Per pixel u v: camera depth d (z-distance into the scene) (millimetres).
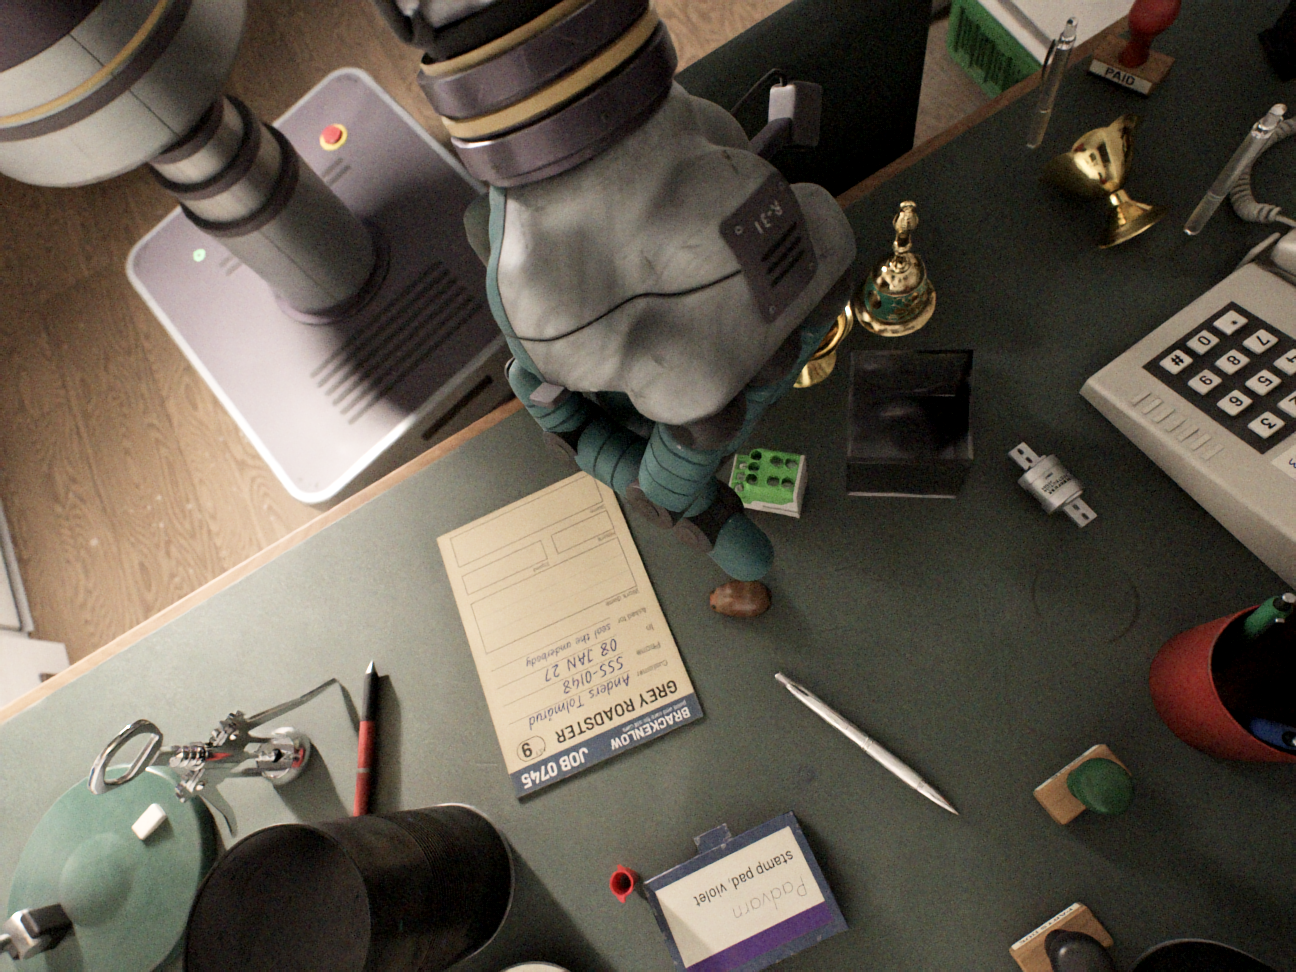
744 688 609
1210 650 470
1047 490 580
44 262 1924
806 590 619
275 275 1255
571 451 404
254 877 484
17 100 818
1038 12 1187
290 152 1165
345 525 719
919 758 572
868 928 550
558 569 664
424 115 1813
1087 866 535
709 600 633
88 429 1762
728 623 625
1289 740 418
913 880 552
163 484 1682
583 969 579
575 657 640
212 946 455
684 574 642
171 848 648
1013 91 702
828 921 543
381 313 1340
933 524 614
